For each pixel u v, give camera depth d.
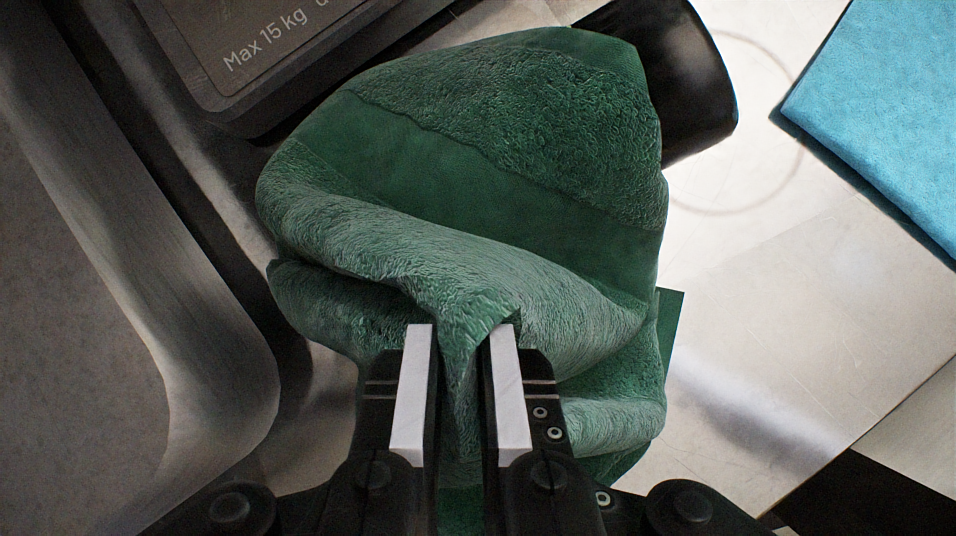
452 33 0.279
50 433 0.197
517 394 0.094
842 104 0.259
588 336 0.174
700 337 0.273
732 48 0.273
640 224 0.201
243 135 0.267
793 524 0.722
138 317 0.198
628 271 0.219
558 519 0.070
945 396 1.092
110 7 0.288
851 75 0.260
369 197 0.214
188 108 0.285
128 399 0.196
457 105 0.204
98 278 0.197
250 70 0.237
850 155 0.259
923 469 1.094
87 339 0.197
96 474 0.197
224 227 0.284
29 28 0.236
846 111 0.259
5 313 0.198
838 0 0.270
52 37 0.253
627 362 0.260
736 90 0.273
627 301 0.227
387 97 0.224
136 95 0.287
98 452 0.196
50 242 0.198
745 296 0.272
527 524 0.070
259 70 0.237
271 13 0.236
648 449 0.274
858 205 0.270
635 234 0.205
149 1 0.240
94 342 0.197
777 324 0.271
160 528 0.068
